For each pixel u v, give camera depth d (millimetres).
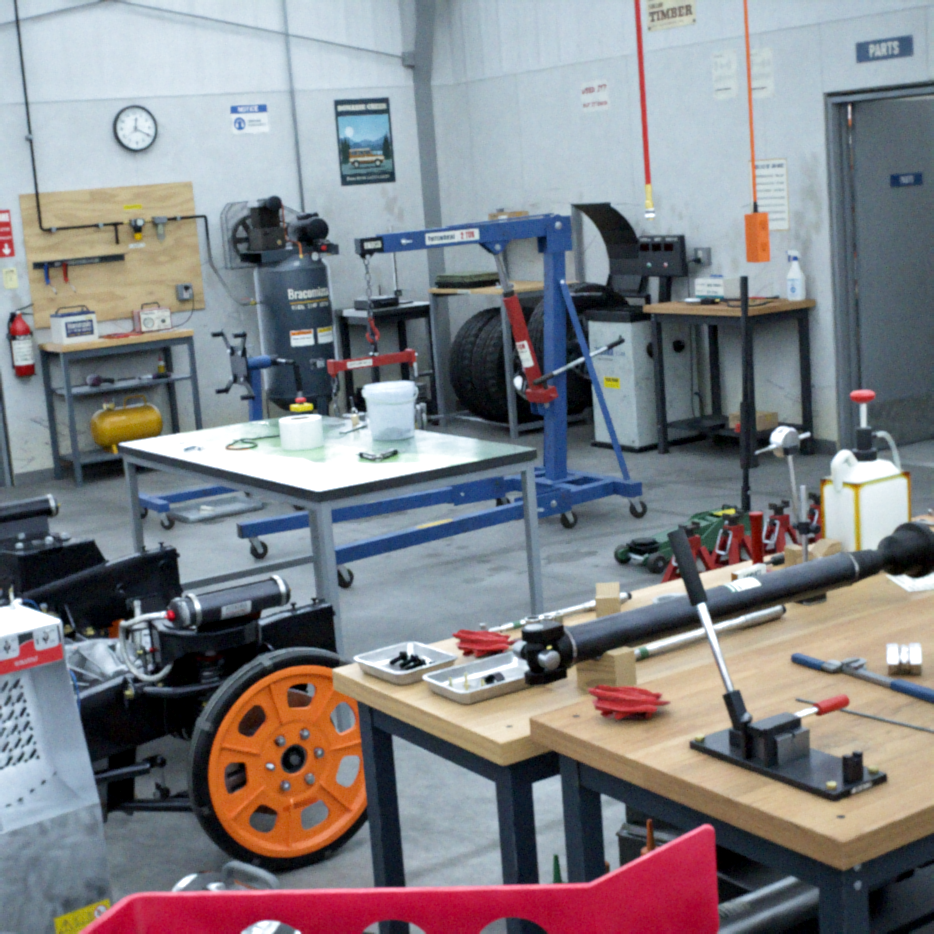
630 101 10232
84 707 4153
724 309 8995
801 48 8936
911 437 9400
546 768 2600
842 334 9059
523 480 5421
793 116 9074
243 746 4022
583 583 6804
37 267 10270
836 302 9038
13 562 5198
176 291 10806
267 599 4044
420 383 11536
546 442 8131
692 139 9806
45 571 5220
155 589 5414
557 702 2670
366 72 11458
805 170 9065
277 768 4090
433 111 11797
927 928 3551
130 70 10495
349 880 4050
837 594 3186
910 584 3207
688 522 7157
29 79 10134
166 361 10820
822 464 8988
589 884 1142
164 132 10668
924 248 9296
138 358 10738
